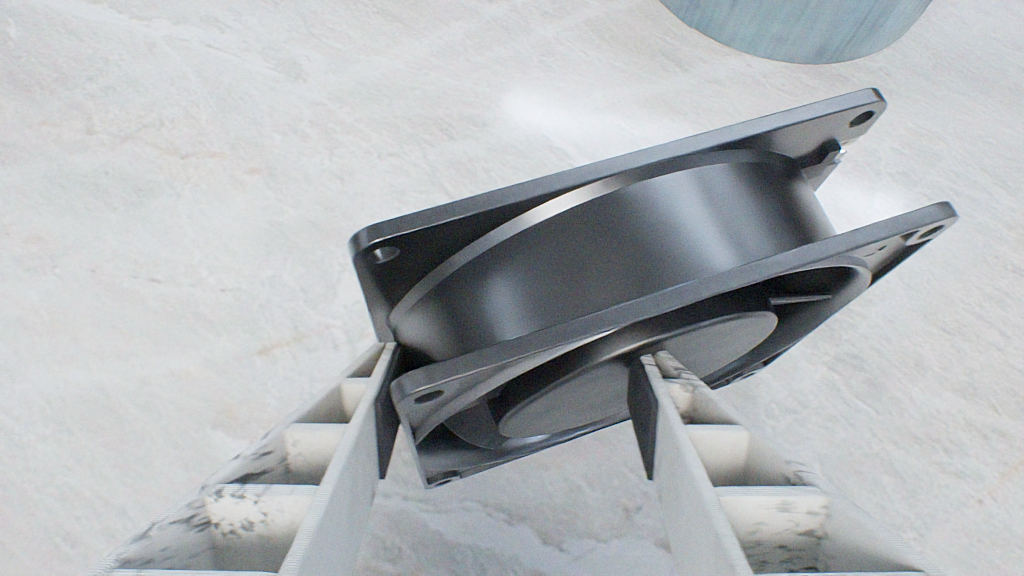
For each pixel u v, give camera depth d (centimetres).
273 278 19.9
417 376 9.7
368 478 10.4
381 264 11.1
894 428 19.4
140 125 21.4
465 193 21.3
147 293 19.5
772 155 12.3
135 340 19.0
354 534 9.5
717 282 10.5
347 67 22.7
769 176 11.9
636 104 22.9
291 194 20.9
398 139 21.8
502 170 21.6
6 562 16.7
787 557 8.6
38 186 20.5
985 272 21.4
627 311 10.2
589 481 18.4
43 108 21.4
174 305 19.4
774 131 11.6
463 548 17.6
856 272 13.3
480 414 15.9
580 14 24.1
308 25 23.2
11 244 19.7
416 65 22.9
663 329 12.0
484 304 11.3
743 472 10.0
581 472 18.5
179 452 18.0
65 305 19.2
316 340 19.3
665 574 17.7
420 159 21.6
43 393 18.3
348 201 20.9
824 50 23.3
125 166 20.9
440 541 17.6
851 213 21.9
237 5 23.3
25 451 17.7
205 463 17.9
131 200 20.5
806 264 10.7
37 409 18.1
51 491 17.4
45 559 16.8
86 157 20.9
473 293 11.4
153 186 20.7
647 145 22.3
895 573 7.0
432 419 11.8
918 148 23.0
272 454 9.6
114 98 21.7
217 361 18.9
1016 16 25.5
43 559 16.8
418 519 17.8
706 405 10.9
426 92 22.5
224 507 8.4
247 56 22.6
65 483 17.5
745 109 23.1
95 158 20.9
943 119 23.5
